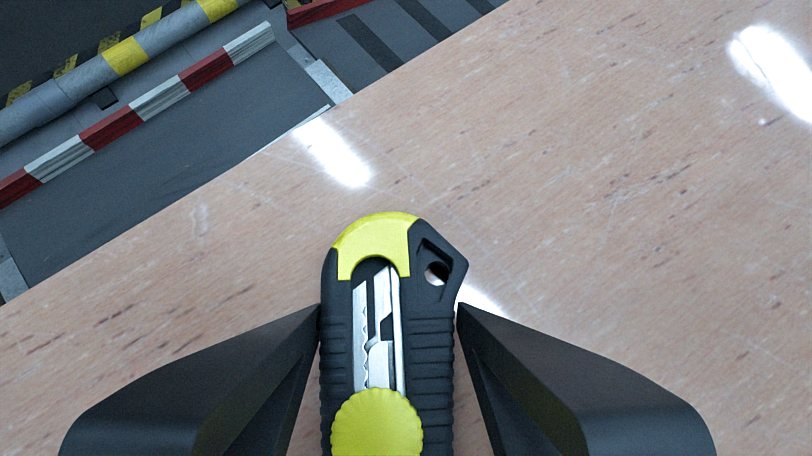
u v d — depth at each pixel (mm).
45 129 1058
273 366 99
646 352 145
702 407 139
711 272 154
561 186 166
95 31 1155
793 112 174
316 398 142
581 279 154
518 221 161
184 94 861
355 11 980
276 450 104
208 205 166
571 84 181
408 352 131
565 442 73
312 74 878
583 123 174
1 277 750
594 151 170
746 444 136
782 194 163
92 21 1166
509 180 167
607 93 179
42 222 782
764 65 182
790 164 167
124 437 66
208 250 160
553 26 191
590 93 179
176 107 858
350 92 862
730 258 155
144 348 149
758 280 152
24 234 775
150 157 822
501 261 156
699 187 164
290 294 154
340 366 129
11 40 1149
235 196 167
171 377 83
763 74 181
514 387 95
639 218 161
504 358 101
